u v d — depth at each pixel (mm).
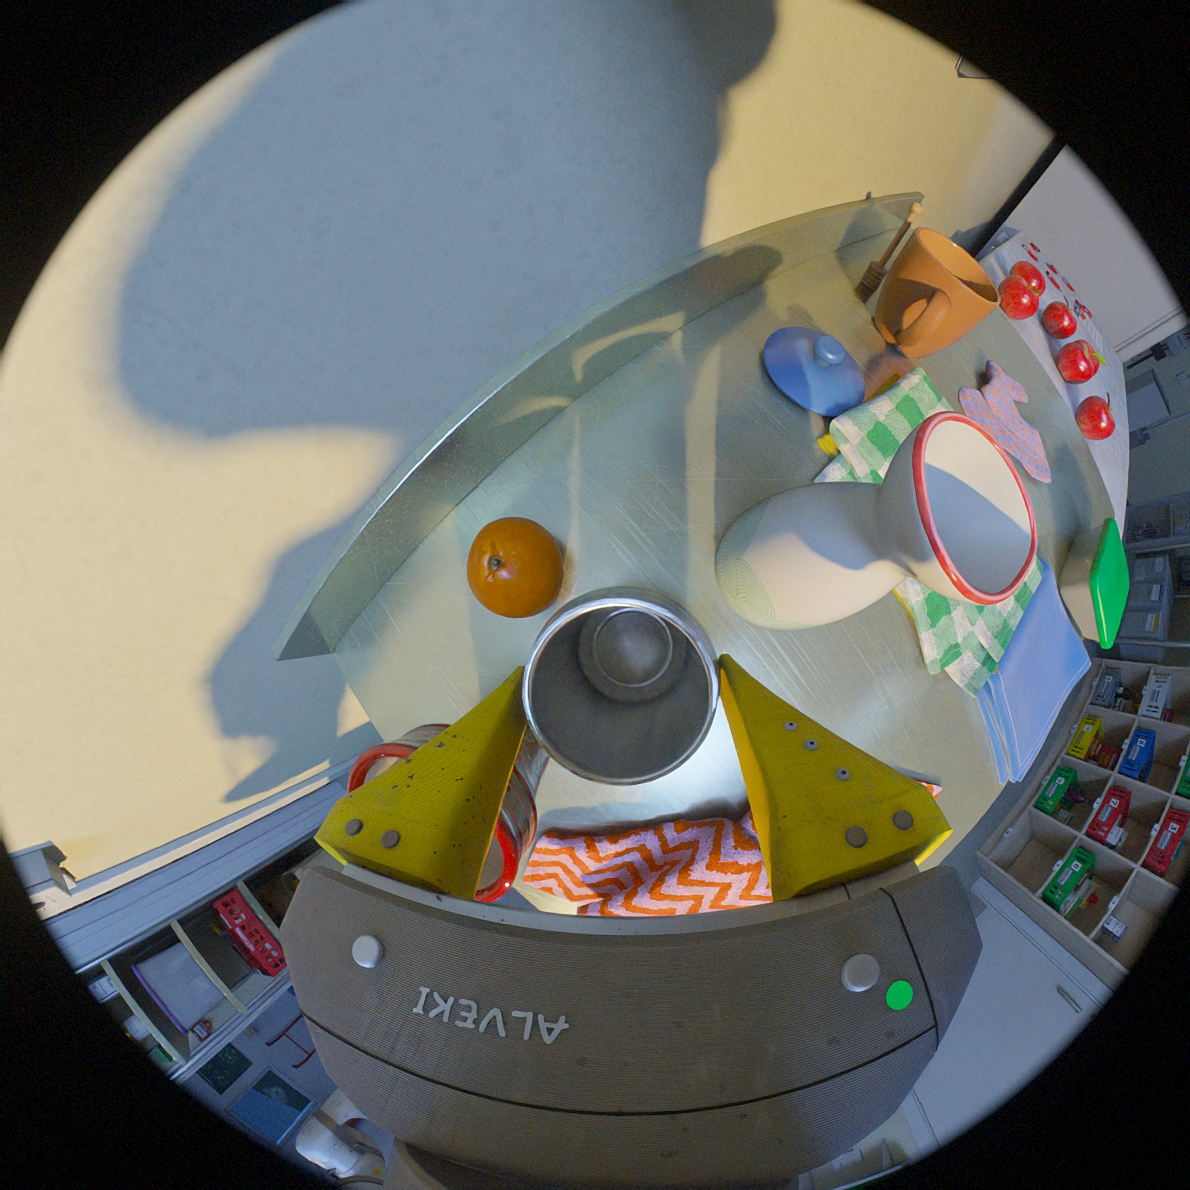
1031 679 143
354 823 53
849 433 174
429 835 54
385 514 177
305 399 93
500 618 220
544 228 95
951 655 166
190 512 76
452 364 138
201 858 434
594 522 214
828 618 123
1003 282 146
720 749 200
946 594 54
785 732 72
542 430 220
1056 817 542
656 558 209
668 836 192
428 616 227
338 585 188
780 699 84
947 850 165
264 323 56
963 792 167
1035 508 160
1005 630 146
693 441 208
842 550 92
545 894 212
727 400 205
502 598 175
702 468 207
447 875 50
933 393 157
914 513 52
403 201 53
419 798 63
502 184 66
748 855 162
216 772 197
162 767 116
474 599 223
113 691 60
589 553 214
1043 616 142
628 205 100
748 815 183
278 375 76
